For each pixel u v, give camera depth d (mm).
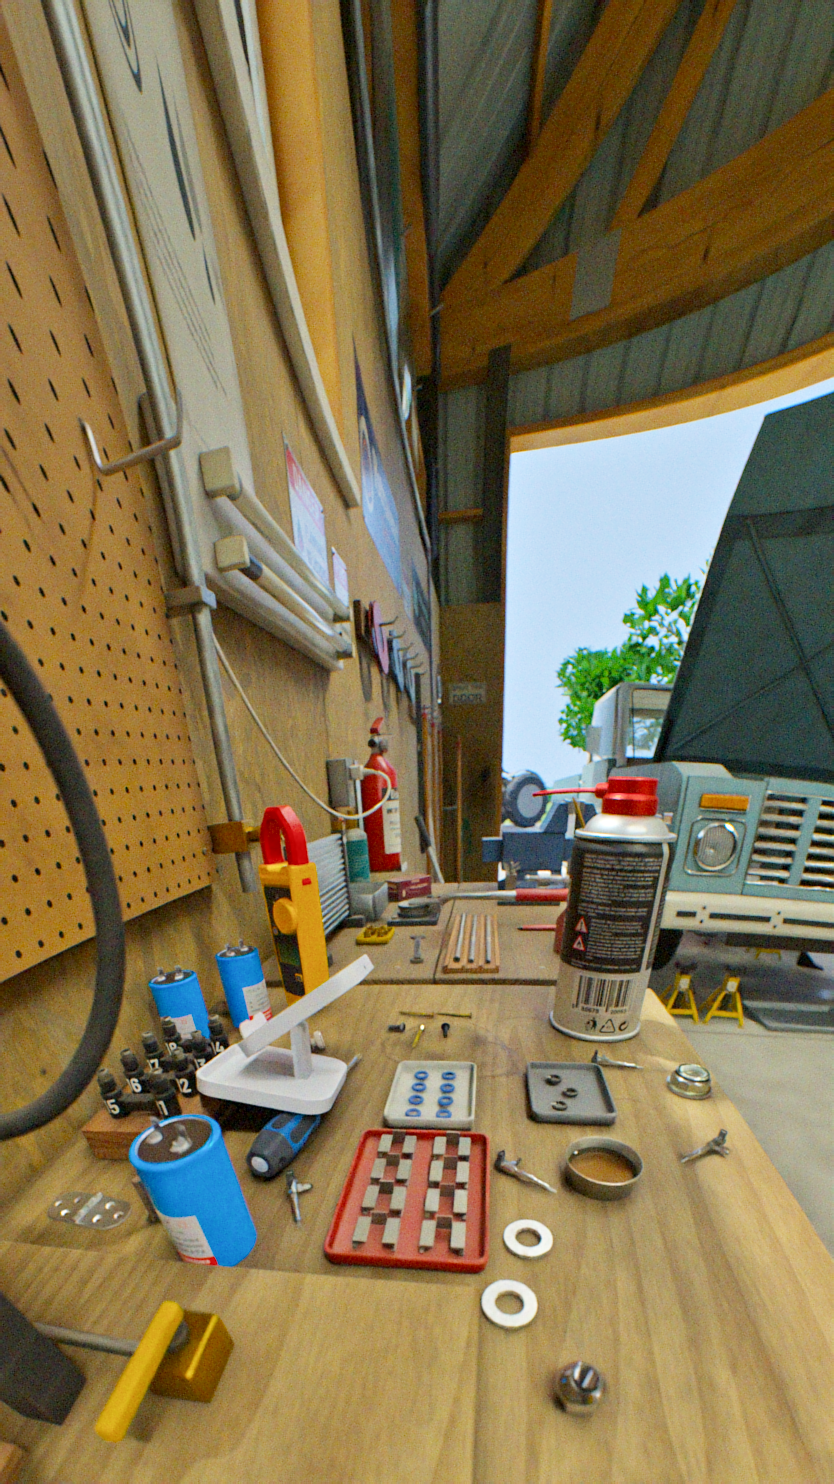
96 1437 204
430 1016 582
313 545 788
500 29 1830
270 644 693
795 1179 1613
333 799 1074
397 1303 255
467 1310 249
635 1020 507
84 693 343
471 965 702
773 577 1858
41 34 311
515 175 2042
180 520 371
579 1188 333
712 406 2245
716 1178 340
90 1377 227
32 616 279
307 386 661
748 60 1936
